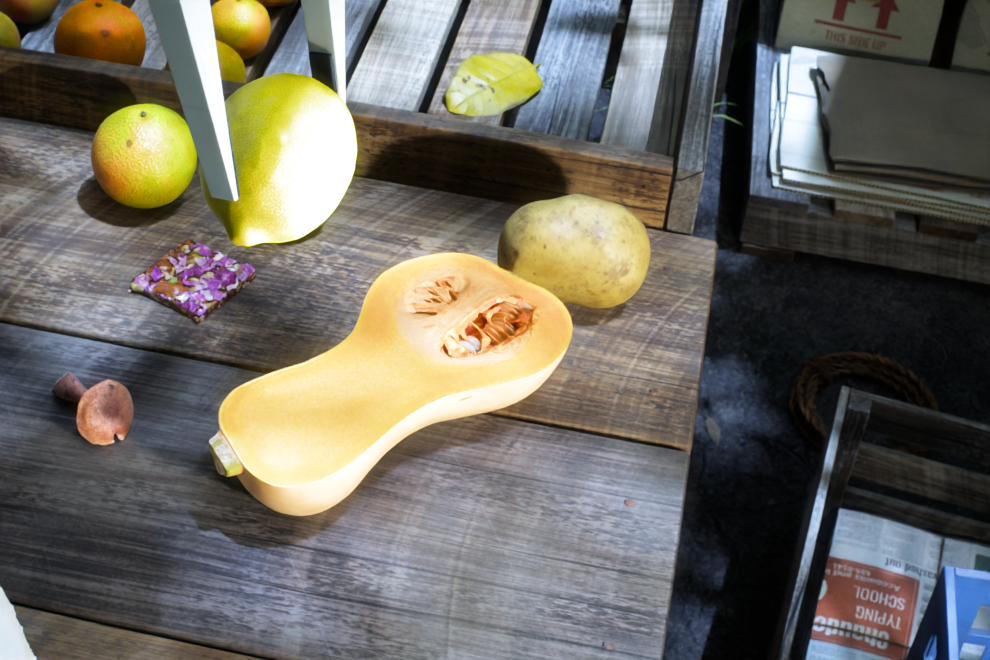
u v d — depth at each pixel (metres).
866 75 2.658
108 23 1.283
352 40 1.411
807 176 2.500
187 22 0.601
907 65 2.695
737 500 2.174
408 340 1.014
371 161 1.220
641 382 1.087
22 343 1.061
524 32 1.445
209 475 0.992
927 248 2.508
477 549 0.968
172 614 0.912
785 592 1.978
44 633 0.892
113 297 1.103
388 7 1.456
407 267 1.066
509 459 1.024
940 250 2.506
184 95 0.625
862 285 2.531
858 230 2.506
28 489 0.970
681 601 2.039
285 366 1.069
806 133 2.573
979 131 2.569
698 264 1.183
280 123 0.652
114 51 1.285
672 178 1.288
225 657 0.893
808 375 2.334
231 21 1.337
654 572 0.966
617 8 1.491
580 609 0.941
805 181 2.490
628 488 1.014
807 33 2.782
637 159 1.185
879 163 2.476
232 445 0.935
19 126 1.237
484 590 0.945
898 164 2.477
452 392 0.984
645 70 1.416
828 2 2.736
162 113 1.143
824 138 2.557
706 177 2.702
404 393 0.979
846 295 2.509
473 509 0.991
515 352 1.015
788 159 2.515
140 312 1.095
